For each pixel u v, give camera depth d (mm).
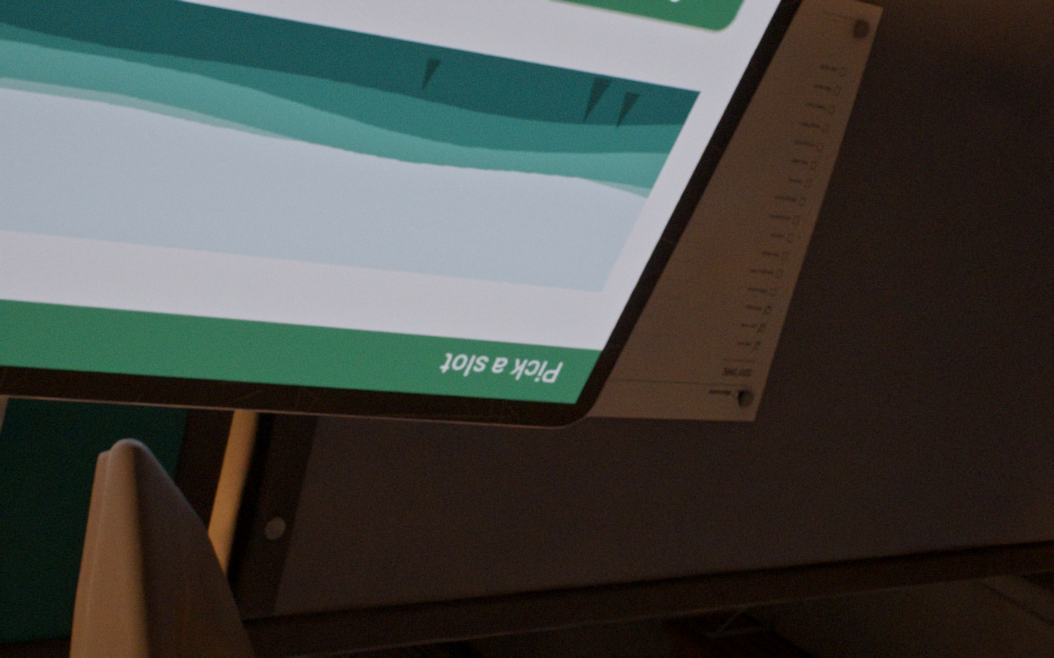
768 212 970
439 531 906
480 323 478
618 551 991
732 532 1044
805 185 980
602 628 4893
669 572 1022
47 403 750
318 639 879
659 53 448
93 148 405
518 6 425
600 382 509
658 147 466
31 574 773
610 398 945
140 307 435
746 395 1004
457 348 481
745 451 1027
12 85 388
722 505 1030
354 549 877
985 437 1164
